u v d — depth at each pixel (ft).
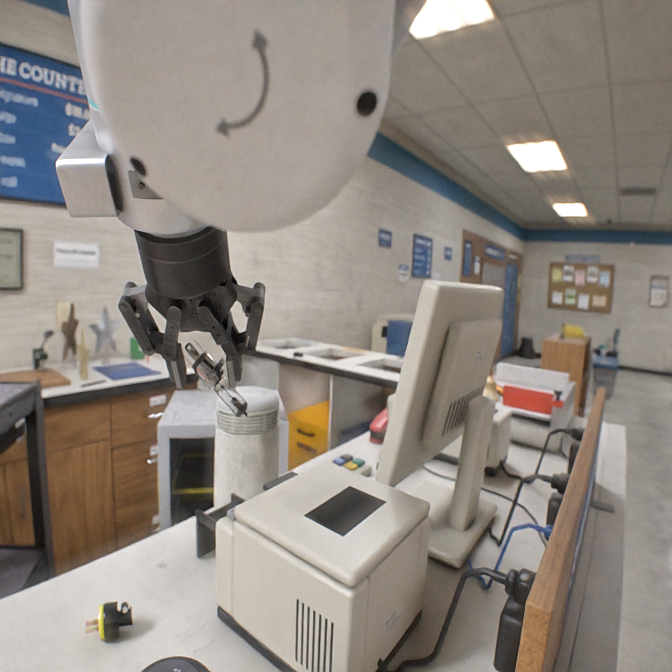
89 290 6.933
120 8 0.338
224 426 2.342
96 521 5.460
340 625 1.289
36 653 1.417
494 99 11.891
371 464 3.421
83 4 0.344
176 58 0.364
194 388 6.646
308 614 1.373
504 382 5.418
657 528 8.593
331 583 1.312
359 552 1.374
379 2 0.344
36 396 3.191
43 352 5.611
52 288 6.428
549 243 31.845
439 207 18.645
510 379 5.401
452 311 2.095
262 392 2.493
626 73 9.305
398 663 1.577
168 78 0.374
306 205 0.453
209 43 0.356
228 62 0.366
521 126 13.671
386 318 13.923
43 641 1.481
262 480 2.378
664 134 12.397
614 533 2.481
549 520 2.110
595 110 11.647
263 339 10.429
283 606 1.452
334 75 0.370
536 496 2.983
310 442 8.433
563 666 1.535
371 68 0.371
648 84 9.576
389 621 1.496
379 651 1.459
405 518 1.593
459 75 10.702
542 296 32.385
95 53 0.362
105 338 6.768
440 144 16.294
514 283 31.281
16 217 5.883
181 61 0.365
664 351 27.155
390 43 0.376
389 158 14.715
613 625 1.728
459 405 2.340
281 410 5.365
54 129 6.164
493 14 7.915
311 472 1.936
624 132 12.870
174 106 0.390
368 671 1.403
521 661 0.919
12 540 4.577
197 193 0.443
